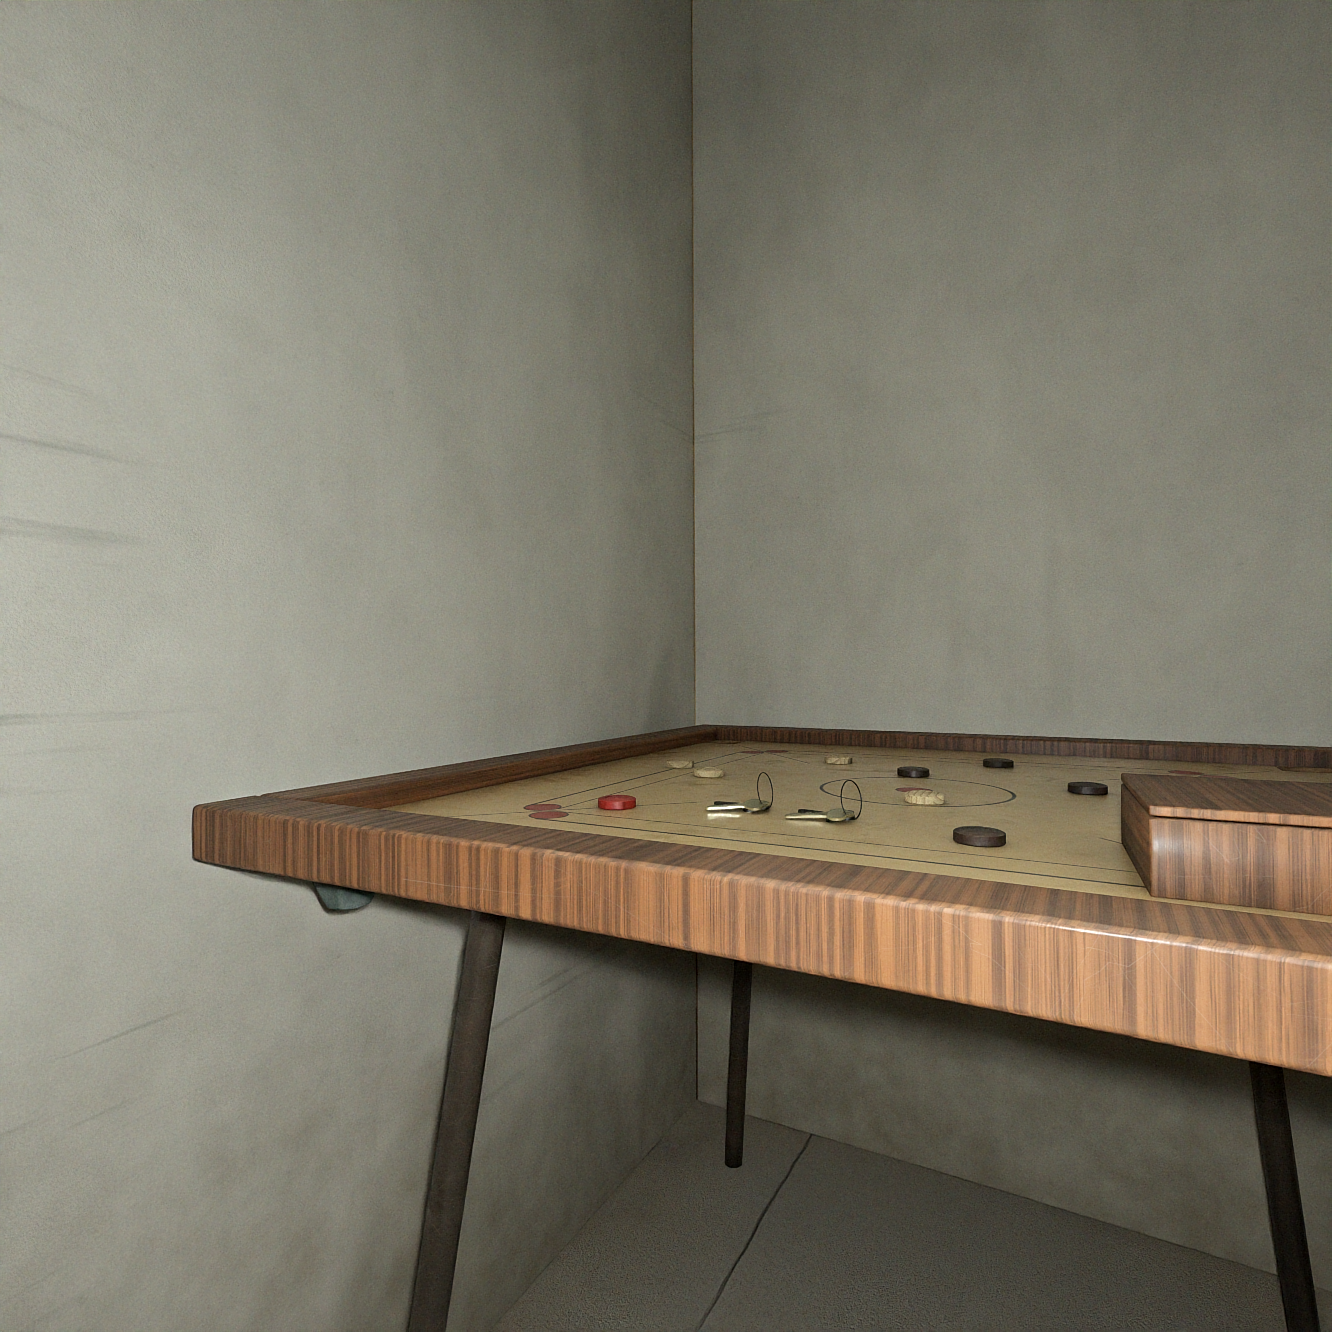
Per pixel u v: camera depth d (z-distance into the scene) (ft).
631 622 3.822
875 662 3.932
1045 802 2.194
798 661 4.123
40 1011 1.690
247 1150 2.093
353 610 2.388
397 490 2.541
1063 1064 3.544
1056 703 3.550
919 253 3.833
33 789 1.677
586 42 3.514
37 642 1.684
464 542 2.809
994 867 1.496
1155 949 0.943
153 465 1.889
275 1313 2.168
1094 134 3.485
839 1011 4.024
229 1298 2.055
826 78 4.053
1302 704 3.143
